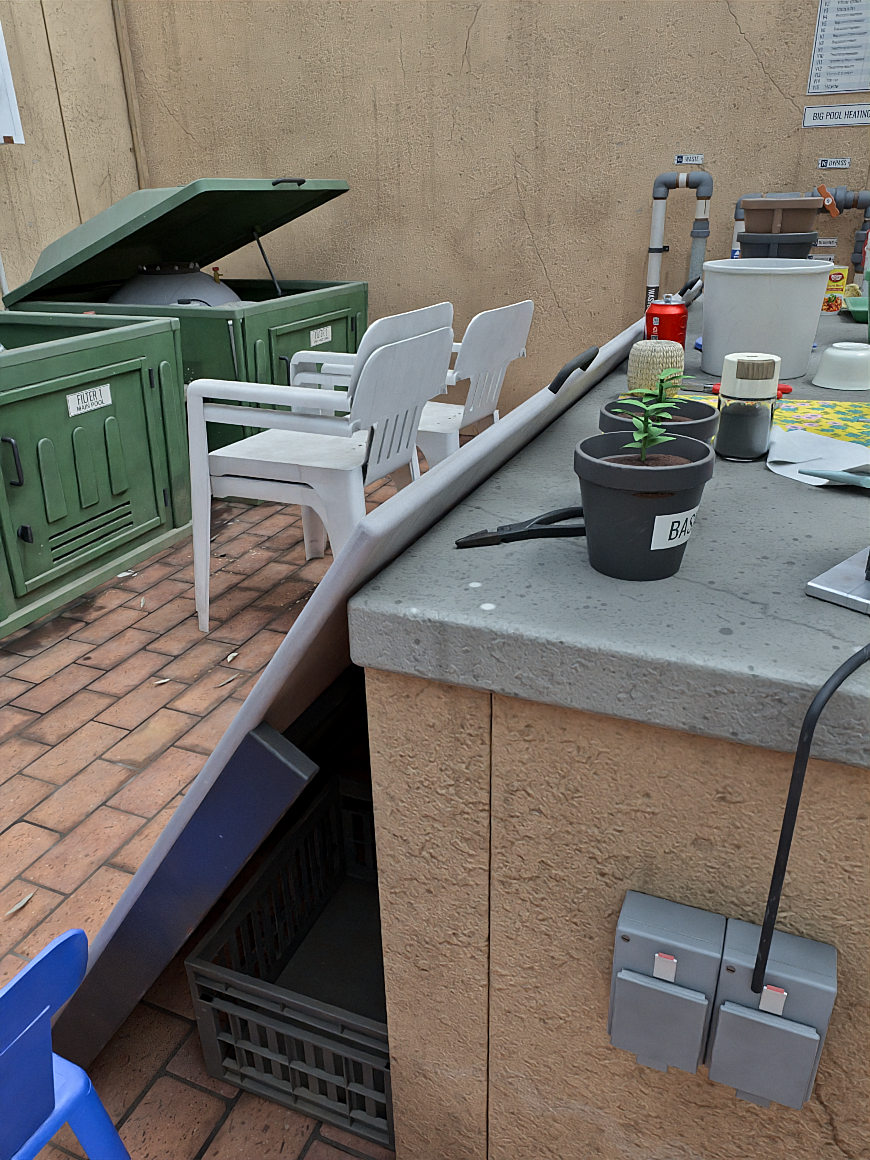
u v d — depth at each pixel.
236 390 1.987
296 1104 1.078
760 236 1.616
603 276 3.585
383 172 3.775
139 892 0.878
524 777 0.655
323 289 3.486
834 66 2.998
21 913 1.404
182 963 1.305
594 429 1.058
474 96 3.503
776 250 1.611
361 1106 1.080
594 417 1.114
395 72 3.587
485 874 0.713
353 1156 1.038
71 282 3.556
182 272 3.486
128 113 4.062
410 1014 0.828
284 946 1.266
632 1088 0.746
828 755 0.528
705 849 0.616
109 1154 0.872
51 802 1.664
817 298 1.261
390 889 0.767
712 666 0.536
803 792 0.566
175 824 0.805
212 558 2.776
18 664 2.165
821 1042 0.590
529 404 0.897
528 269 3.696
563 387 0.993
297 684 0.759
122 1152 0.892
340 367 2.557
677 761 0.595
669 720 0.562
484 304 3.833
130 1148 1.052
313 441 2.269
